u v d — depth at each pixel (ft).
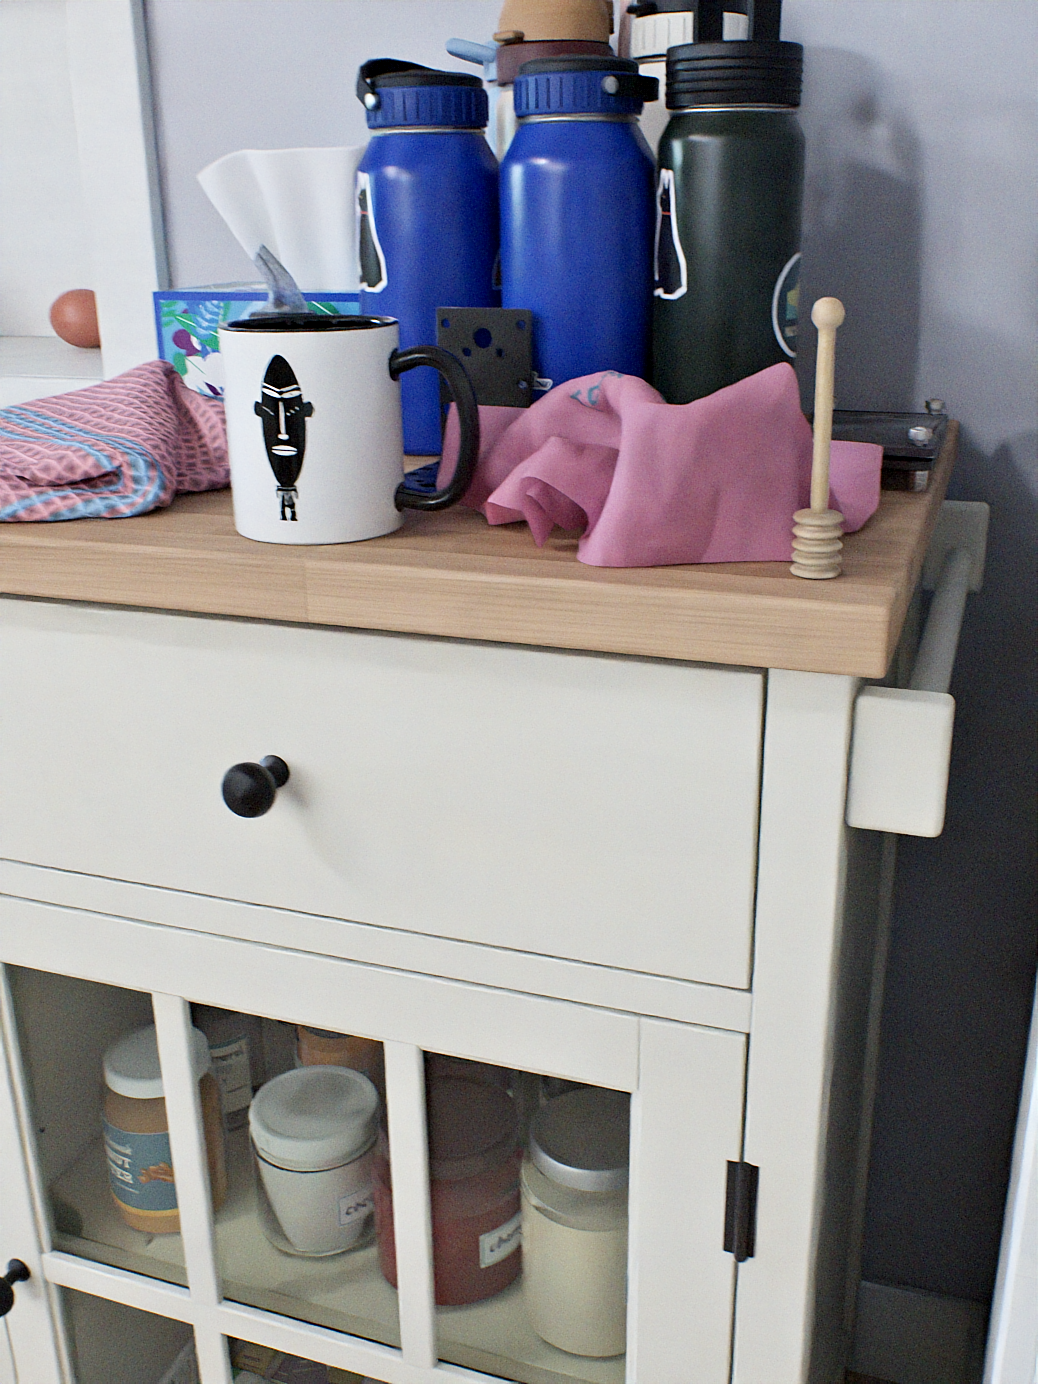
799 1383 2.232
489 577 1.879
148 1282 2.732
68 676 2.276
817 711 1.848
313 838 2.209
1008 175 2.925
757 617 1.764
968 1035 3.607
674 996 2.075
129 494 2.252
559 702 1.977
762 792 1.961
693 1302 2.250
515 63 2.716
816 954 1.966
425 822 2.124
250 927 2.321
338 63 3.347
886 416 2.637
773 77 2.294
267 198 3.142
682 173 2.363
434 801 2.106
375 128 2.625
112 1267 2.773
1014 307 3.005
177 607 2.074
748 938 1.997
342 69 3.348
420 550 2.009
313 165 3.067
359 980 2.273
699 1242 2.205
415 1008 2.251
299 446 1.992
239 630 2.128
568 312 2.482
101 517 2.237
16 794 2.403
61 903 2.456
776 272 2.399
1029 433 3.078
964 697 3.322
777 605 1.750
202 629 2.152
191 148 3.552
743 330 2.413
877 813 1.893
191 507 2.315
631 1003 2.106
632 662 1.921
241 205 3.227
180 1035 2.465
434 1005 2.235
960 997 3.580
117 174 3.584
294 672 2.118
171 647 2.184
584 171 2.399
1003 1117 3.649
